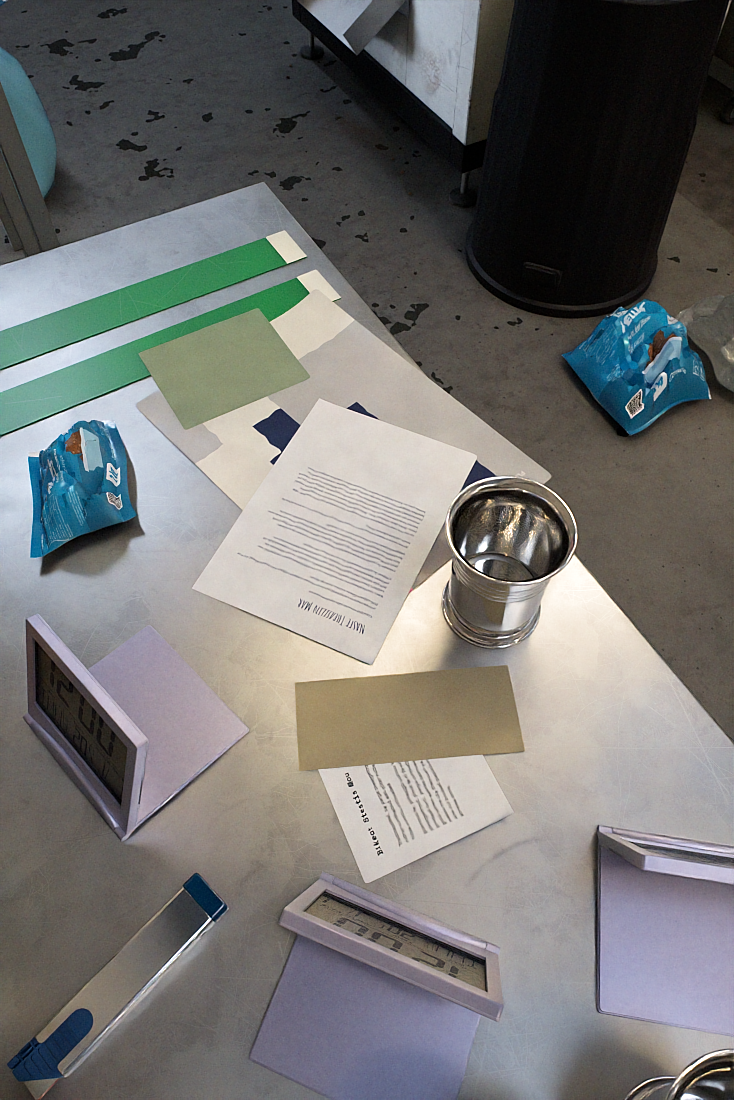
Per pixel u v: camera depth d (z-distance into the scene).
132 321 0.763
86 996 0.451
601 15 1.507
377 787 0.525
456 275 2.116
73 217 2.239
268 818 0.516
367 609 0.596
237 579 0.611
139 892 0.491
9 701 0.557
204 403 0.706
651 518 1.698
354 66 2.430
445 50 2.034
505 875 0.498
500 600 0.526
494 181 1.903
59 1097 0.435
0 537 0.631
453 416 0.701
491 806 0.519
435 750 0.538
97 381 0.720
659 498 1.727
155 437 0.688
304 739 0.542
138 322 0.763
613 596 1.596
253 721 0.551
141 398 0.711
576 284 1.959
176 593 0.605
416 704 0.556
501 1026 0.454
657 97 1.621
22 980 0.465
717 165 2.391
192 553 0.624
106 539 0.630
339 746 0.539
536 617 0.590
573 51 1.574
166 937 0.467
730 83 2.412
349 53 2.424
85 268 0.805
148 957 0.461
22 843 0.506
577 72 1.598
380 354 0.739
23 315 0.767
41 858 0.501
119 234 0.834
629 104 1.622
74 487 0.601
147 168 2.366
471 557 0.597
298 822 0.514
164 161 2.386
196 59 2.704
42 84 2.612
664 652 1.530
